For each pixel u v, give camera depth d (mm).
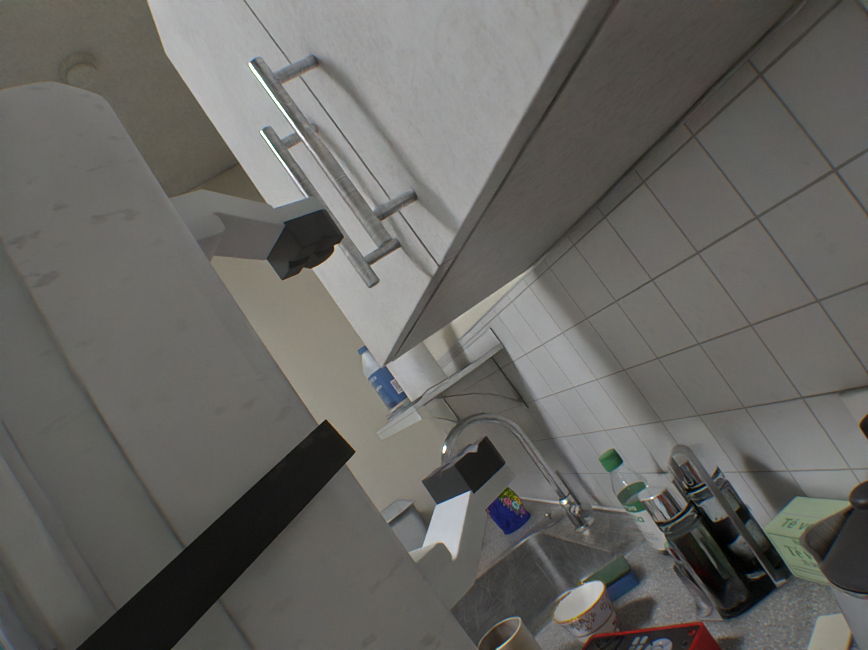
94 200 127
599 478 1268
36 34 1328
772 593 686
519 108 261
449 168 351
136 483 109
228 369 126
